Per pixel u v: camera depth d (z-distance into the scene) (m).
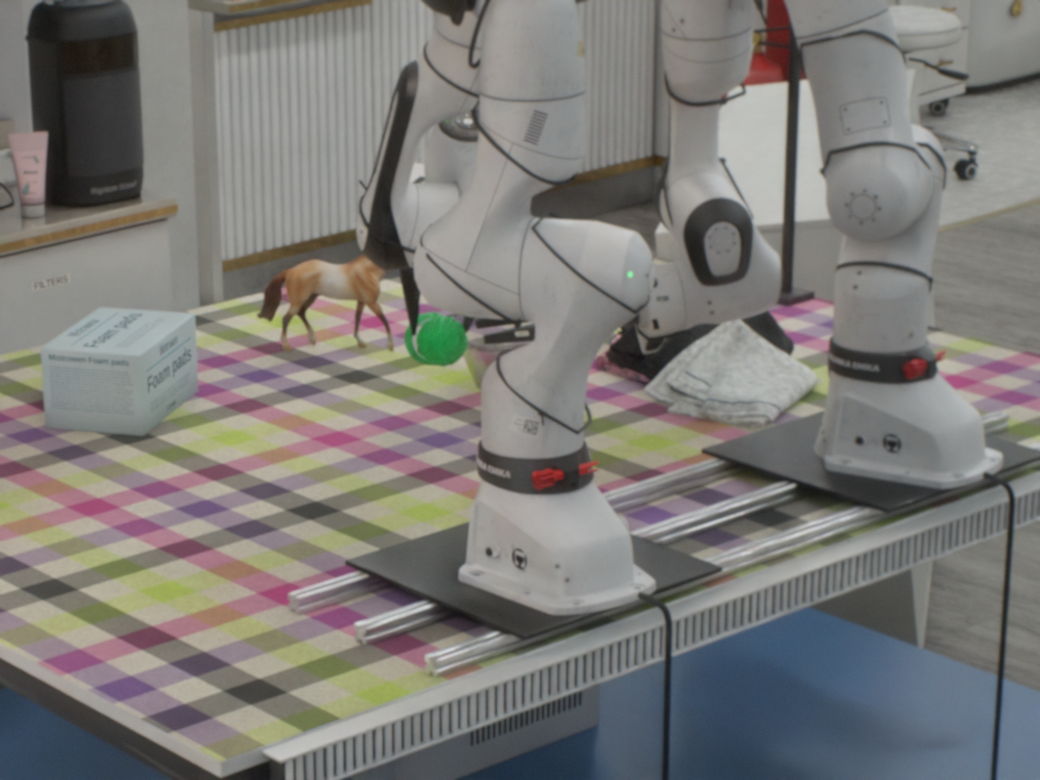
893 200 3.124
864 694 3.927
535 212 7.364
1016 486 3.305
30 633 2.972
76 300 4.161
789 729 3.825
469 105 3.042
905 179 3.132
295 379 3.799
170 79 4.783
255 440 3.558
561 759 3.760
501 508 2.962
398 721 2.743
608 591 2.929
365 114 6.883
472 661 2.846
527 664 2.854
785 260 4.060
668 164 3.537
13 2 4.473
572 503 2.939
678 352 3.689
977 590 4.893
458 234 2.894
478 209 2.872
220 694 2.802
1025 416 3.540
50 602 3.054
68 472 3.465
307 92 6.746
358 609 3.004
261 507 3.319
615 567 2.930
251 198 6.713
